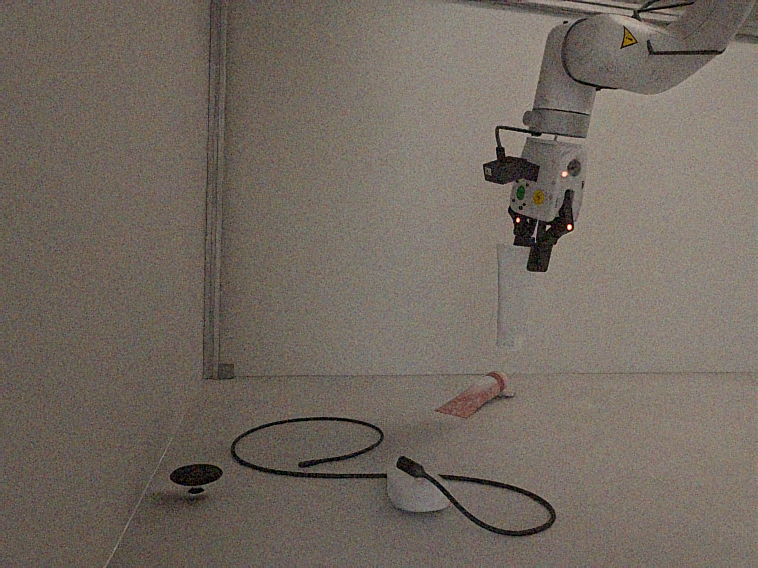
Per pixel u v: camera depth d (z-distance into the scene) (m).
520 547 0.486
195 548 0.466
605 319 1.339
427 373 1.253
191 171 0.879
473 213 1.260
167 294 0.687
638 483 0.643
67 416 0.341
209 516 0.525
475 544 0.488
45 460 0.307
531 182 0.750
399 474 0.578
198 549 0.465
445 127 1.238
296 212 1.180
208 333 1.124
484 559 0.464
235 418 0.855
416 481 0.559
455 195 1.249
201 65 0.975
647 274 1.357
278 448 0.724
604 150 1.319
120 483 0.476
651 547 0.493
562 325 1.316
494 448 0.752
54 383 0.318
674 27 0.656
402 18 1.208
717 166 1.384
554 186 0.713
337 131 1.190
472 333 1.271
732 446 0.796
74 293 0.348
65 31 0.321
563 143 0.709
